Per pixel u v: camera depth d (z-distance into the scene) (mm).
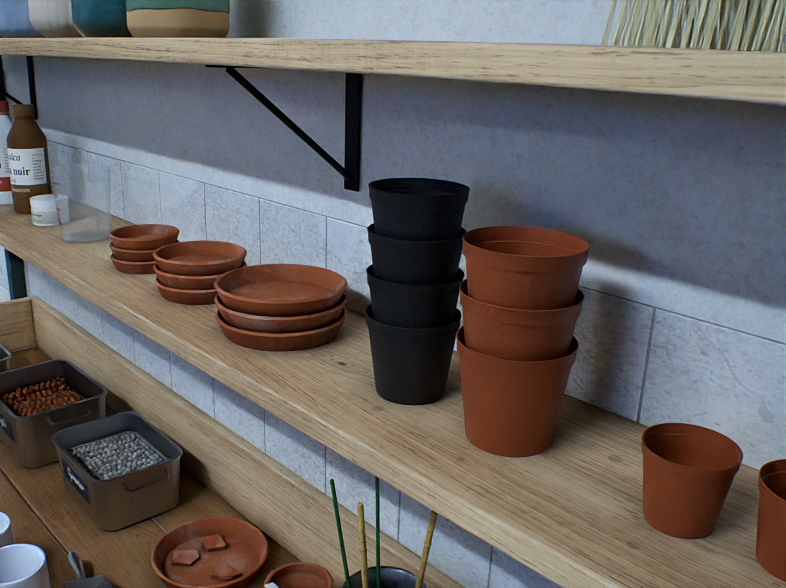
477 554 877
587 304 703
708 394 631
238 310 816
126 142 1348
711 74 367
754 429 607
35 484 1306
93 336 1626
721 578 479
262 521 1197
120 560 1122
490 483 582
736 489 580
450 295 678
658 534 523
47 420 1330
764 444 603
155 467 1195
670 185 624
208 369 810
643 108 628
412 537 960
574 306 581
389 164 865
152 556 1089
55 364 1549
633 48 395
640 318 665
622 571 484
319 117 940
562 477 593
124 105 1327
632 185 649
